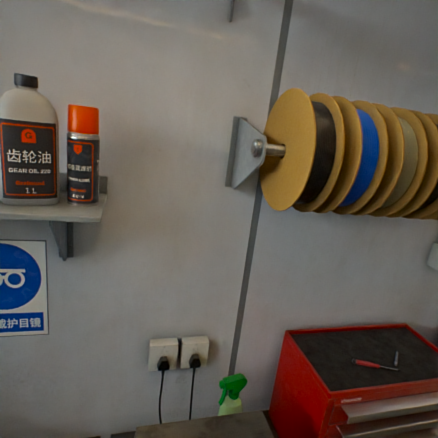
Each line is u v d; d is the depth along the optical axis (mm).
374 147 681
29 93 604
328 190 671
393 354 1035
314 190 687
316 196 708
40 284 849
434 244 1182
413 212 846
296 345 994
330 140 647
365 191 718
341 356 990
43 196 658
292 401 999
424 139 702
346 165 685
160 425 745
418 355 1047
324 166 655
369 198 706
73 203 690
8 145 604
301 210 770
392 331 1162
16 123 599
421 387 921
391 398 899
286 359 1045
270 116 806
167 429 738
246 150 800
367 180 698
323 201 689
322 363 948
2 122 592
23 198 640
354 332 1123
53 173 660
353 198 732
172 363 998
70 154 664
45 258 833
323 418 847
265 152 701
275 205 761
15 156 613
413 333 1169
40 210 634
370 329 1154
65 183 790
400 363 996
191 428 748
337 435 883
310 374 911
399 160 685
